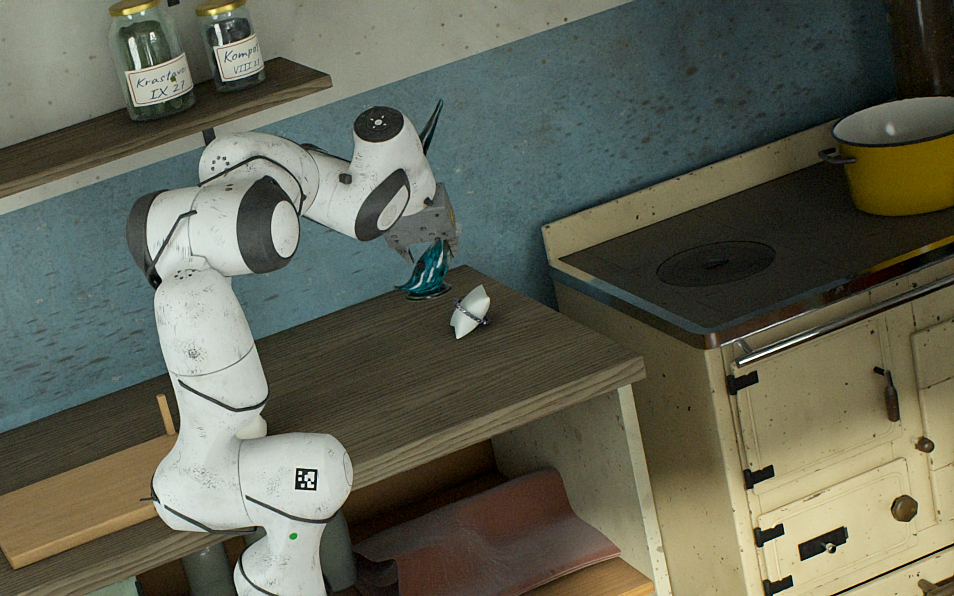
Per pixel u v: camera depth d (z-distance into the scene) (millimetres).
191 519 2457
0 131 3287
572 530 3389
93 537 2919
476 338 3275
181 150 3396
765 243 3424
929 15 3559
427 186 2784
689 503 3399
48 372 3428
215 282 2330
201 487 2429
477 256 3633
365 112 2705
